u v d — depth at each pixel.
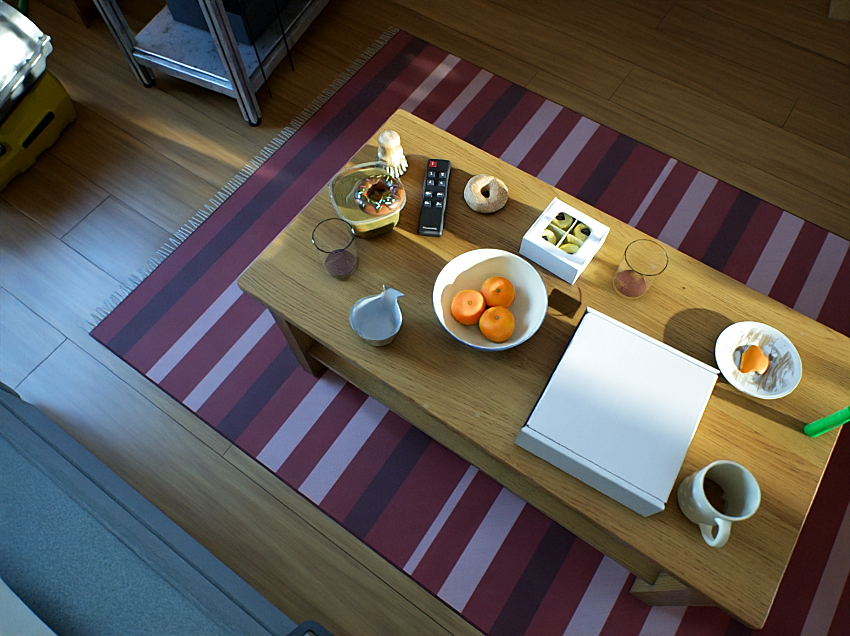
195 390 1.457
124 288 1.589
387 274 1.076
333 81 1.923
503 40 1.999
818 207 1.686
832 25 2.015
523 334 0.979
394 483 1.354
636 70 1.931
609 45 1.983
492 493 1.342
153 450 1.399
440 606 1.248
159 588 0.878
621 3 2.075
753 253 1.613
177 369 1.482
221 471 1.376
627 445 0.853
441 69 1.933
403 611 1.244
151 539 0.983
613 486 0.848
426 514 1.323
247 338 1.518
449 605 1.243
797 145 1.786
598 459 0.845
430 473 1.363
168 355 1.499
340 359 1.338
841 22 2.021
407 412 1.283
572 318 1.034
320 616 1.242
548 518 1.317
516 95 1.879
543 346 1.011
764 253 1.613
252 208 1.697
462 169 1.181
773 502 0.895
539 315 0.974
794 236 1.636
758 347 0.996
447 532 1.306
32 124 1.701
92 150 1.806
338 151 1.786
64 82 1.934
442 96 1.881
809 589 1.249
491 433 0.946
